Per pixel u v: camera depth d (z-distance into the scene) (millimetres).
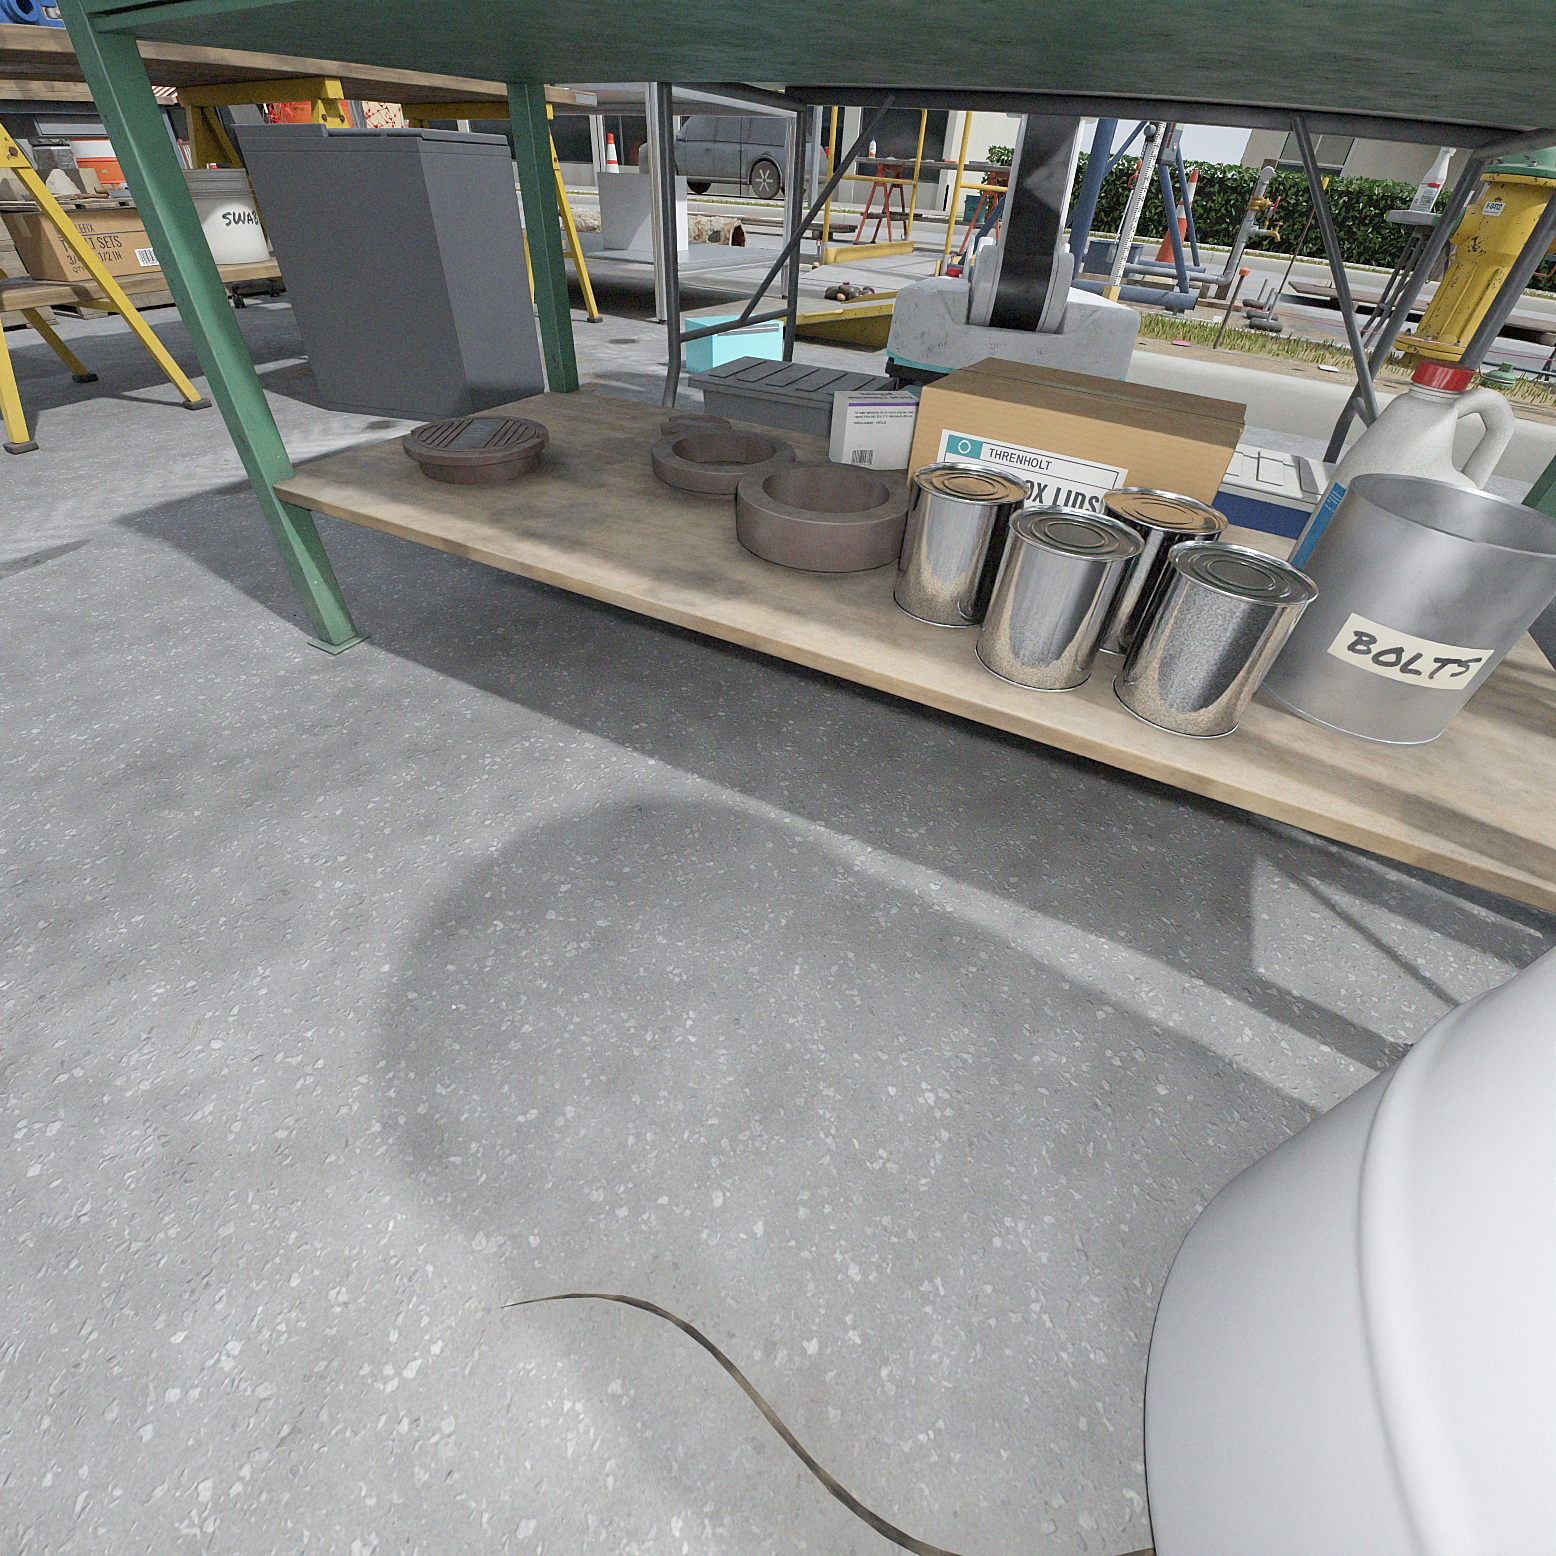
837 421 939
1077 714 543
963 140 4327
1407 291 1153
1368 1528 219
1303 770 505
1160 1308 410
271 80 1882
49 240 1630
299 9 487
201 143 2108
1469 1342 203
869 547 675
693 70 747
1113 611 532
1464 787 500
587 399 1179
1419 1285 229
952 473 619
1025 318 1498
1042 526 534
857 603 663
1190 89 616
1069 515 556
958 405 675
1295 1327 283
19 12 1303
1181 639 492
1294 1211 325
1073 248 4149
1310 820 478
